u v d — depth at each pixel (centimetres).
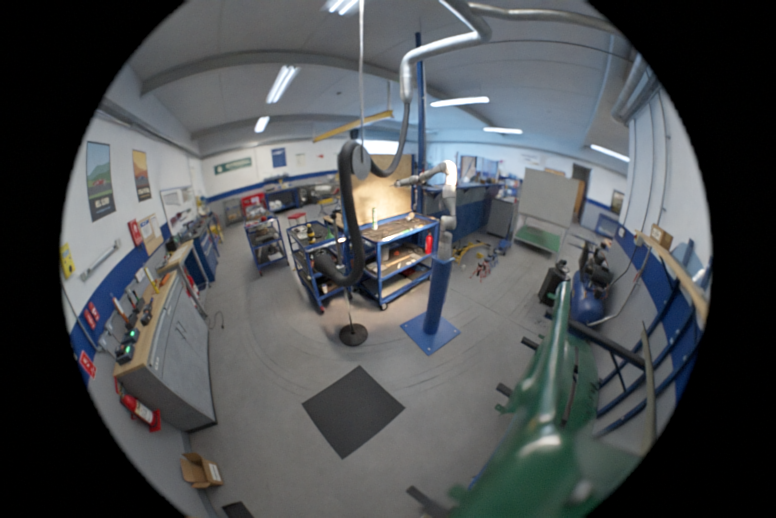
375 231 200.8
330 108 475.9
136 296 64.9
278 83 185.6
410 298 231.1
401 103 468.1
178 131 189.4
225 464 49.0
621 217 117.6
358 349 166.9
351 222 112.5
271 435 85.8
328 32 120.0
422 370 145.6
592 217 482.0
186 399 58.8
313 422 102.3
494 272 274.5
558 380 34.3
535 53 101.5
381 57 201.8
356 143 104.2
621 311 79.9
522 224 498.6
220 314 191.9
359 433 98.1
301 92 309.7
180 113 156.8
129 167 57.7
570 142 447.2
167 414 42.1
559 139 480.6
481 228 453.0
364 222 213.7
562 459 12.1
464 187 282.5
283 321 194.2
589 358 71.7
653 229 34.8
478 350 157.7
